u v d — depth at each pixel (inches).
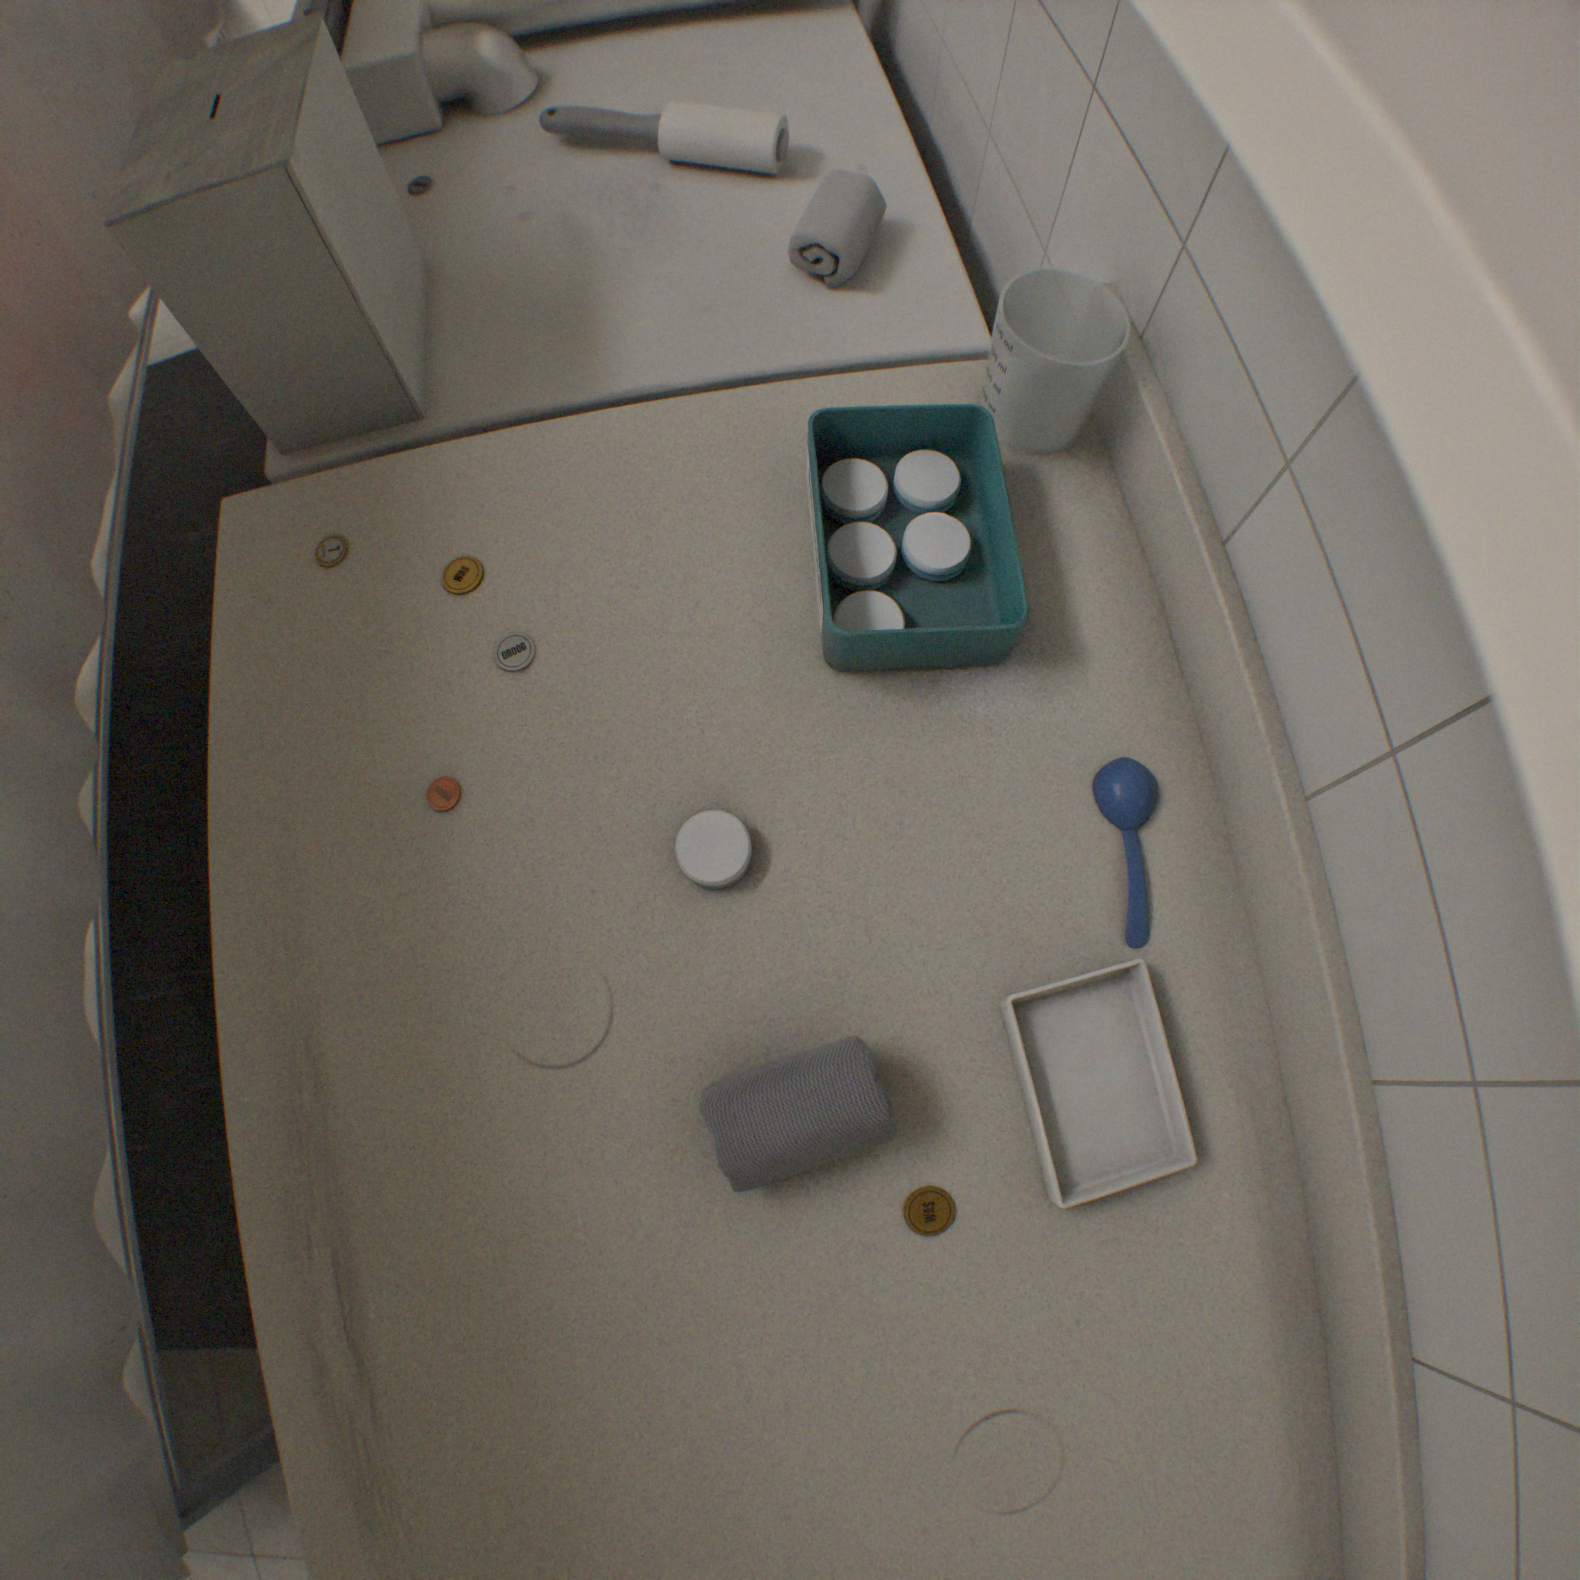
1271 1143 18.76
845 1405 17.68
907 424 21.26
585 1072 19.40
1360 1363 16.06
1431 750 13.63
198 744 49.38
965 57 25.86
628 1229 18.62
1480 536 2.79
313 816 20.79
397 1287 18.30
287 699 21.49
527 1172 18.90
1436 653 13.09
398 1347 17.98
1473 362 2.59
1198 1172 18.67
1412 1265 15.15
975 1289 18.22
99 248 25.08
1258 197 14.41
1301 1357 17.58
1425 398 2.89
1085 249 22.03
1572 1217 10.92
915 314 26.29
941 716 21.14
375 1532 16.91
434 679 21.53
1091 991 19.54
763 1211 18.69
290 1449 17.34
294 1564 46.04
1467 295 2.52
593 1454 17.44
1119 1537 16.75
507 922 20.16
